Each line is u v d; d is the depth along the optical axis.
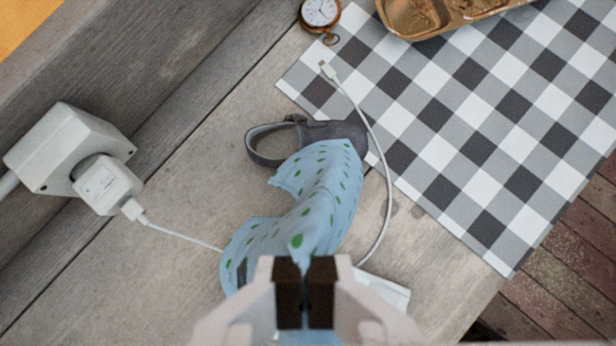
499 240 0.353
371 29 0.397
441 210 0.361
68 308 0.367
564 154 0.363
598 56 0.378
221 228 0.372
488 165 0.366
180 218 0.376
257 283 0.092
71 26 0.250
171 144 0.390
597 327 1.117
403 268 0.355
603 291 1.134
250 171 0.380
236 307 0.081
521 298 1.142
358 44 0.395
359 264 0.354
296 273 0.096
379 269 0.356
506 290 1.148
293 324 0.097
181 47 0.354
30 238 0.374
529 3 0.392
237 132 0.388
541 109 0.372
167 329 0.358
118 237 0.376
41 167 0.268
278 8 0.410
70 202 0.386
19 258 0.378
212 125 0.391
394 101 0.382
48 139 0.272
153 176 0.385
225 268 0.223
